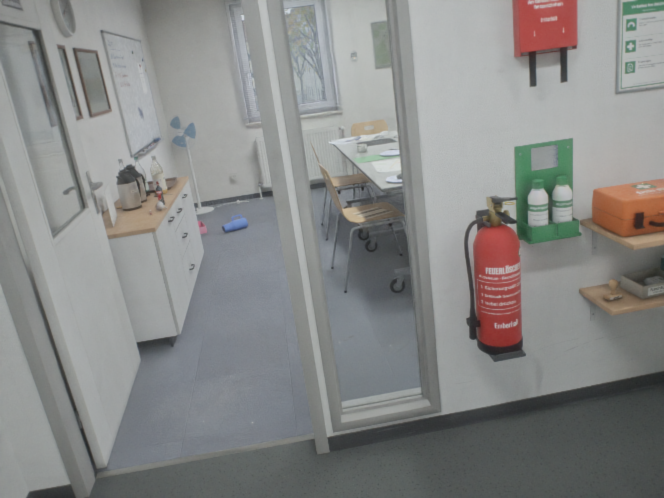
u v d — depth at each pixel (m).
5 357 1.972
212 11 6.248
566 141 1.972
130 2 5.604
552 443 2.117
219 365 3.045
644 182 1.981
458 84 1.871
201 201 6.889
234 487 2.124
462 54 1.842
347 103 6.739
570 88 1.921
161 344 3.386
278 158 1.863
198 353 3.211
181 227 3.910
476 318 2.055
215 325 3.543
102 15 4.434
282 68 1.777
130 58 5.127
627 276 2.117
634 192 1.882
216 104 6.560
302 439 2.343
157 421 2.612
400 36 1.790
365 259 4.326
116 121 4.356
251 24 1.726
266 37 1.754
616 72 1.919
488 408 2.283
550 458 2.043
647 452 2.000
